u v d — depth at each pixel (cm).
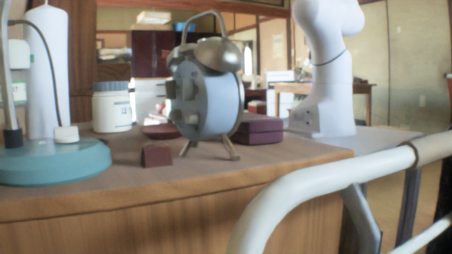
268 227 18.6
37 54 43.8
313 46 82.1
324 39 78.8
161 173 30.0
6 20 27.1
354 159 23.0
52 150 27.6
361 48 385.9
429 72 300.8
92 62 112.5
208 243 30.5
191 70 34.5
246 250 18.2
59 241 23.8
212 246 30.8
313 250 37.7
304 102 88.3
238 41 571.4
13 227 21.9
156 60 621.8
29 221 22.6
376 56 366.5
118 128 55.5
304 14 76.0
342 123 81.2
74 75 109.9
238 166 32.3
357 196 21.5
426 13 293.7
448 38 274.8
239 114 34.4
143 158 32.2
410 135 79.5
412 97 323.4
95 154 29.4
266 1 478.9
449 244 40.7
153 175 29.4
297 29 485.8
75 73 110.0
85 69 111.6
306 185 19.8
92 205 24.5
